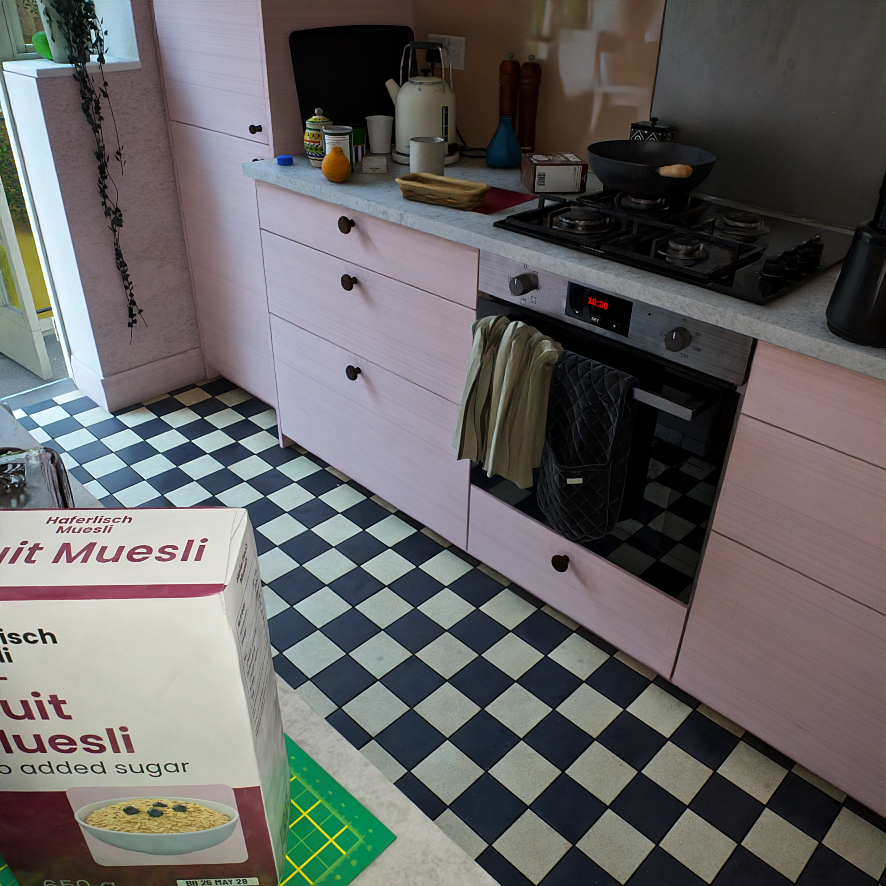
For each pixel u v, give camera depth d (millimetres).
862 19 1482
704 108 1769
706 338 1290
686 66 1762
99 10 2391
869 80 1513
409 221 1672
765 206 1754
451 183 1754
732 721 1635
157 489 2317
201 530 355
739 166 1762
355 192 1806
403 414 1984
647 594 1607
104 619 321
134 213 2502
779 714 1474
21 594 316
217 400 2792
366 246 1842
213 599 321
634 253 1405
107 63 2255
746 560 1401
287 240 2068
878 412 1136
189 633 328
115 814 392
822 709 1399
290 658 1766
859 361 1108
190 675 341
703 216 1667
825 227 1651
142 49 2320
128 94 2343
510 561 1893
